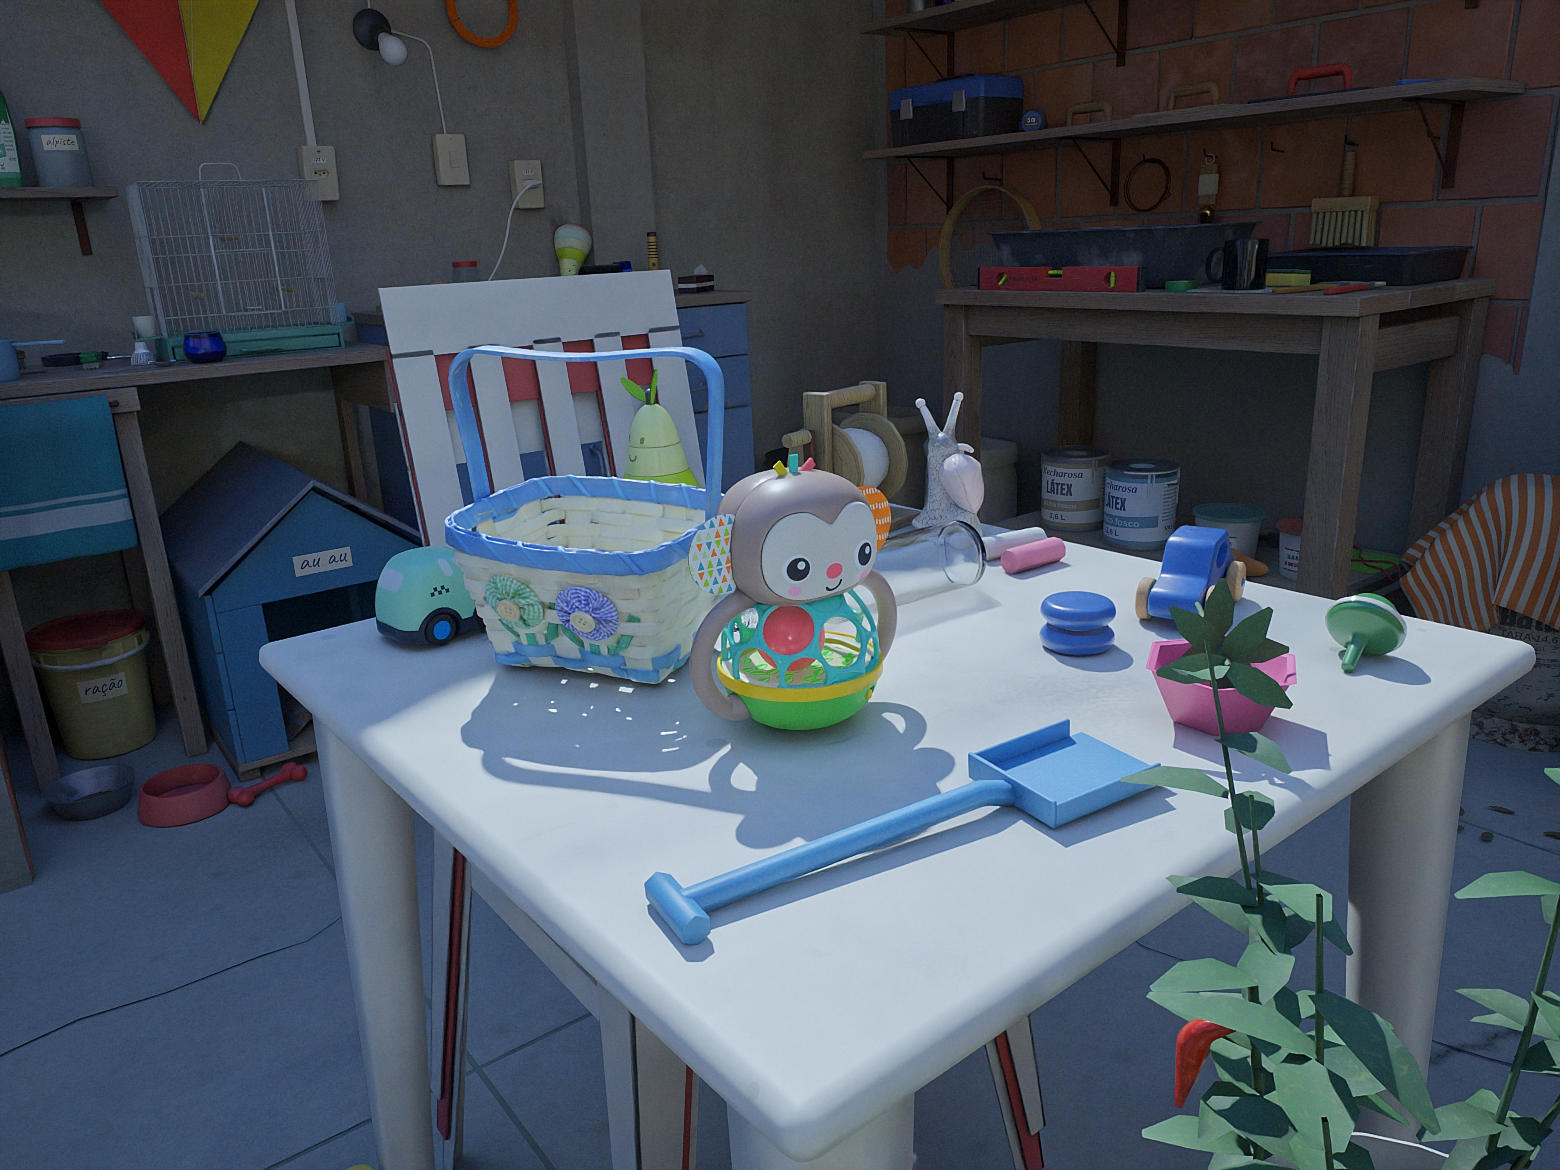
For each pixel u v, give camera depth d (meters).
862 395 1.152
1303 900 0.333
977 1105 1.340
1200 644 0.685
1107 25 2.893
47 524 2.053
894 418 3.418
